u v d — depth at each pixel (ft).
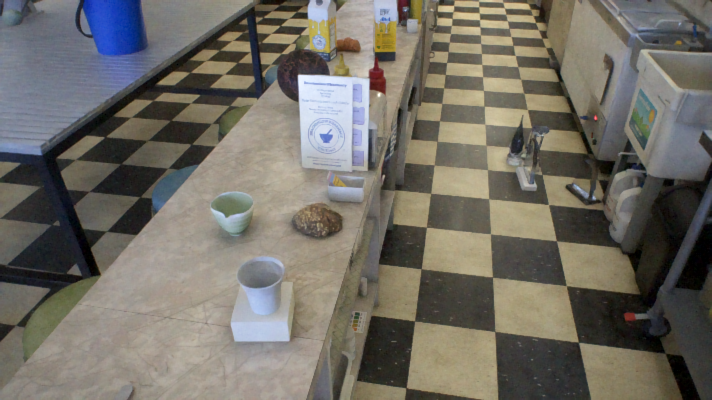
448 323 6.338
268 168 4.638
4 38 7.806
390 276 7.061
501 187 8.965
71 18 8.760
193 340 2.974
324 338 2.986
